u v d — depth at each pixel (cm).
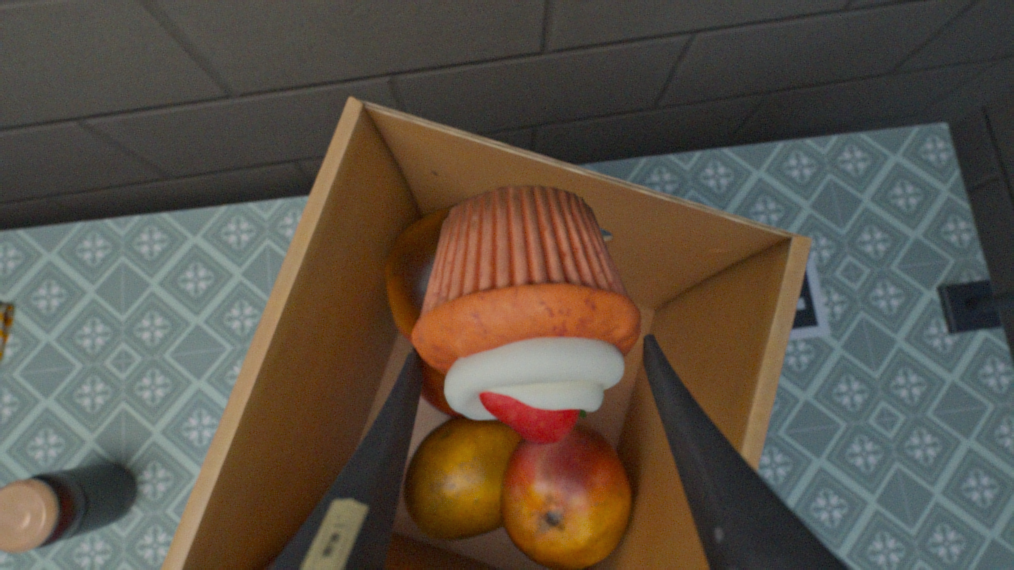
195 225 70.2
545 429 16.9
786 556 10.6
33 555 63.5
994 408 66.6
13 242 69.7
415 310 46.1
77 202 93.8
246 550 39.6
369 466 14.0
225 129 78.6
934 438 66.0
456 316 15.6
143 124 74.3
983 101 112.7
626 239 46.1
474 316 15.4
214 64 64.6
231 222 70.3
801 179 71.5
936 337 68.1
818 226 70.4
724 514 11.7
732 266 43.6
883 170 71.7
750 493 12.0
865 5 73.3
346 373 49.7
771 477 65.2
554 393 16.0
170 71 64.6
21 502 52.1
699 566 33.4
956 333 67.1
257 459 37.0
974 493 65.0
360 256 44.0
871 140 72.4
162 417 66.1
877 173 71.6
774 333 34.1
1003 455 65.7
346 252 41.0
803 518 64.4
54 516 52.5
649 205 37.8
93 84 64.7
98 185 89.0
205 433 65.8
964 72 98.0
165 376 67.0
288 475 43.1
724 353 39.7
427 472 54.5
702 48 77.3
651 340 18.1
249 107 74.2
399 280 46.2
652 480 46.3
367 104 37.3
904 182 71.4
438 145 39.4
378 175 42.6
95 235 69.9
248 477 36.5
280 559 11.7
